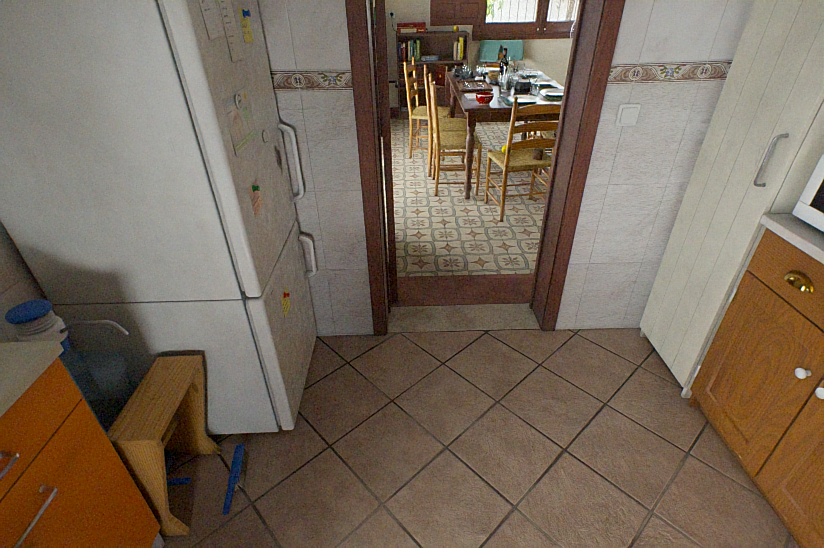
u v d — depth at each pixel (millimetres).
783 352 1439
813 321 1333
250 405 1724
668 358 2055
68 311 1456
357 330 2349
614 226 2052
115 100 1112
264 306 1480
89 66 1071
